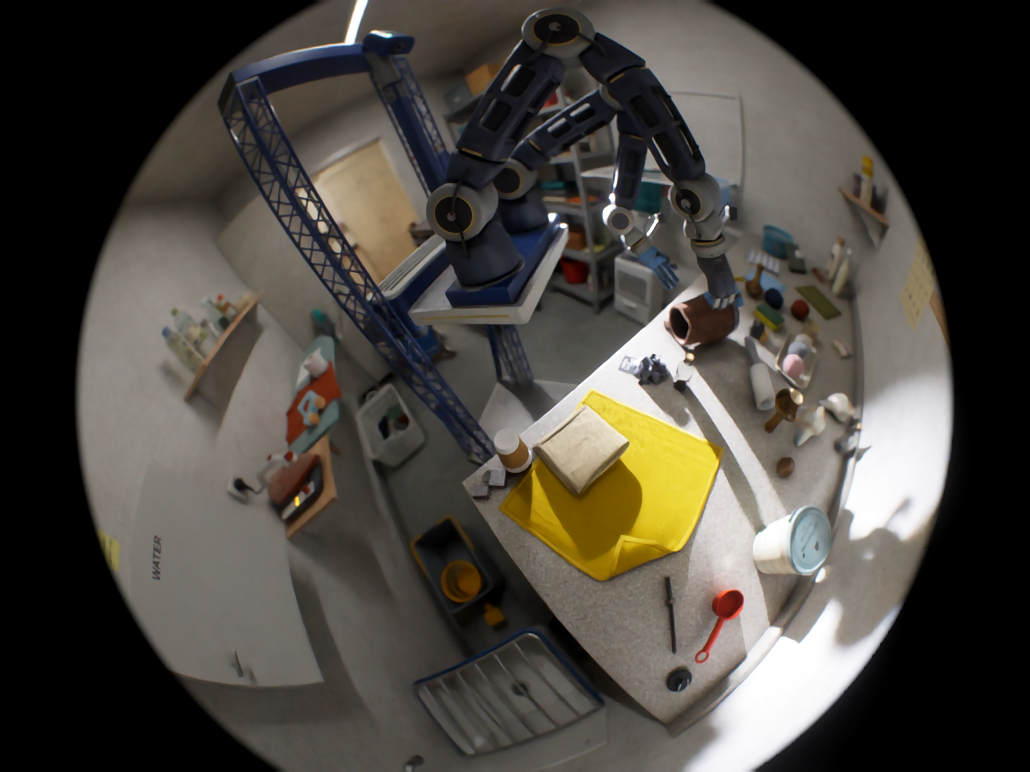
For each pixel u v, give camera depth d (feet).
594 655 0.933
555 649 1.546
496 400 5.226
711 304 1.243
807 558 0.529
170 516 0.508
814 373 1.295
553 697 1.547
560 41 0.349
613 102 0.901
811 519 0.618
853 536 0.412
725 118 1.520
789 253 1.922
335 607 1.881
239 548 1.021
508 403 5.097
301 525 2.028
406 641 2.313
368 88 2.758
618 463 1.567
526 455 1.626
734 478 1.236
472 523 4.481
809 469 0.994
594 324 6.555
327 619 1.644
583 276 6.982
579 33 0.283
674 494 1.336
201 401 1.595
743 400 1.482
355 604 2.184
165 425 0.916
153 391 0.809
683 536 1.170
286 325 4.790
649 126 0.645
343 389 6.744
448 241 1.398
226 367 2.296
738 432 1.380
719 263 1.010
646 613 0.997
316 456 2.311
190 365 1.322
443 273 2.247
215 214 2.352
